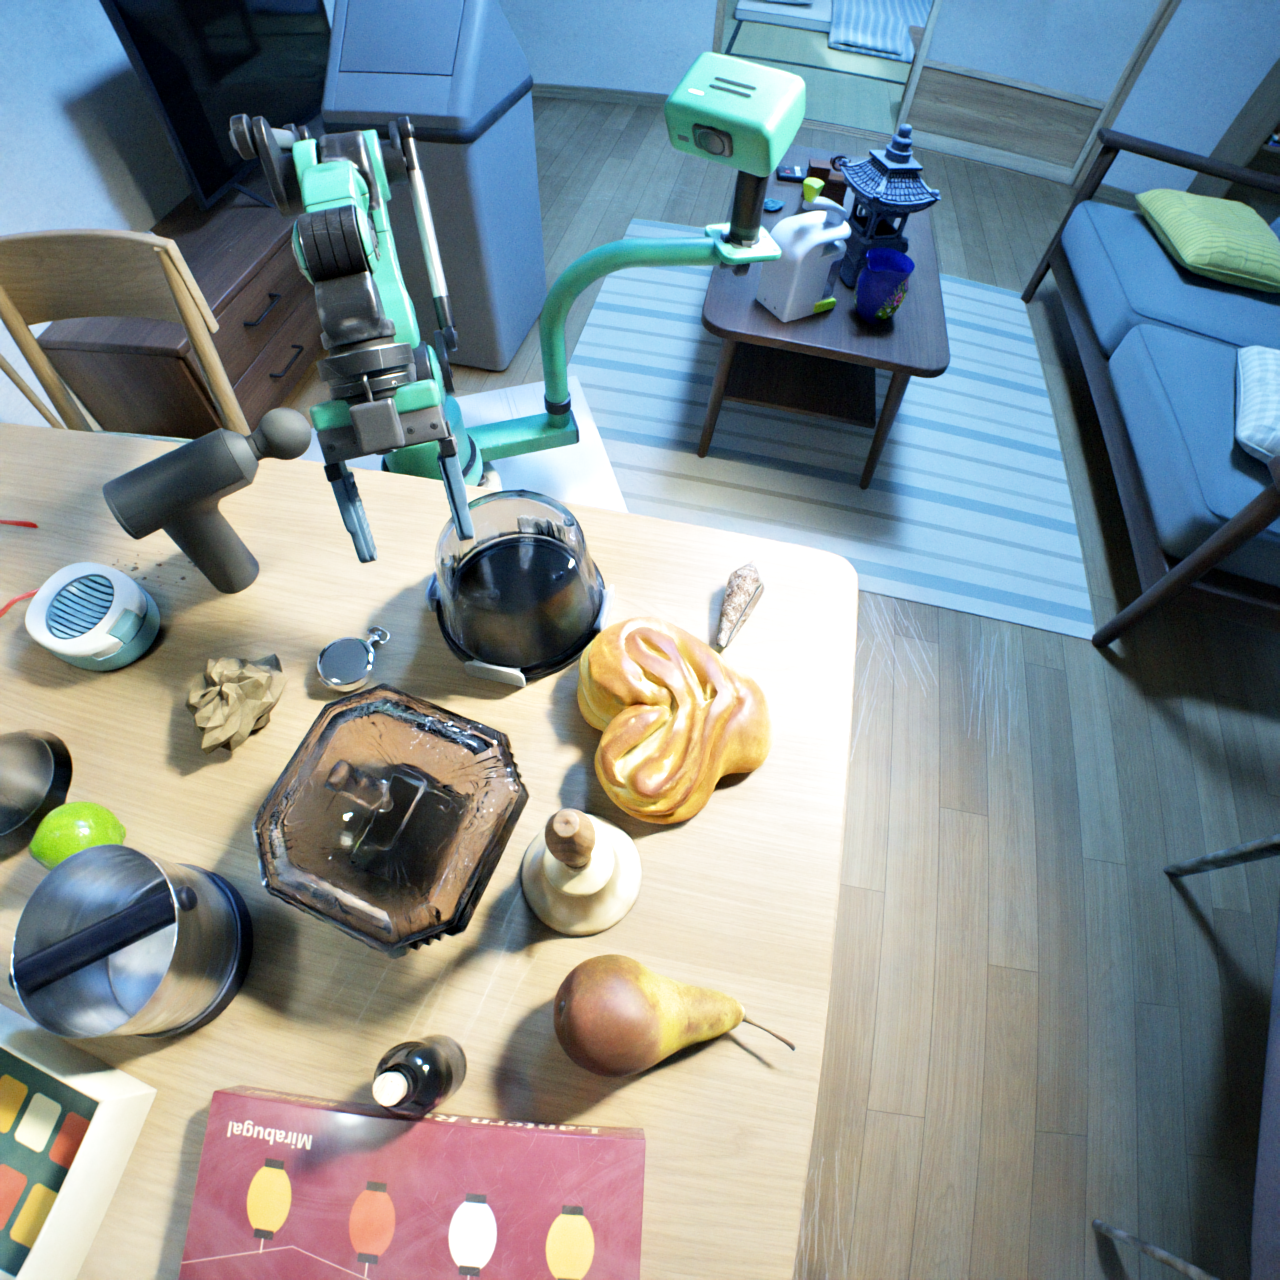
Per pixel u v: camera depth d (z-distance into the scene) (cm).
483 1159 32.9
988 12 204.1
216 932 36.7
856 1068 98.2
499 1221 31.5
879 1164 91.5
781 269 112.2
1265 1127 67.7
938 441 163.6
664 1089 37.7
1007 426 168.0
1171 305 135.4
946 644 135.5
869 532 148.1
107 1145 31.9
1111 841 116.2
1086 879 112.8
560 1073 38.0
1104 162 154.3
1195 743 126.2
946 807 118.9
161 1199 33.1
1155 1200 87.6
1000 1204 88.3
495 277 146.7
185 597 52.9
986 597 140.9
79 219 116.5
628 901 42.2
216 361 82.7
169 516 43.5
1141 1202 87.5
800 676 51.1
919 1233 86.7
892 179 109.5
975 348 184.0
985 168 251.1
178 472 42.3
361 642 49.9
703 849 44.7
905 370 116.4
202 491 43.7
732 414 164.8
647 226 208.3
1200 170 147.2
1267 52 190.8
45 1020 30.5
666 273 194.6
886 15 321.1
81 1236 30.7
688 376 171.2
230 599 52.9
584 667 47.6
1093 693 131.1
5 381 111.2
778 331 117.9
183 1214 32.8
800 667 51.5
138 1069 36.4
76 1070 33.3
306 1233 30.6
